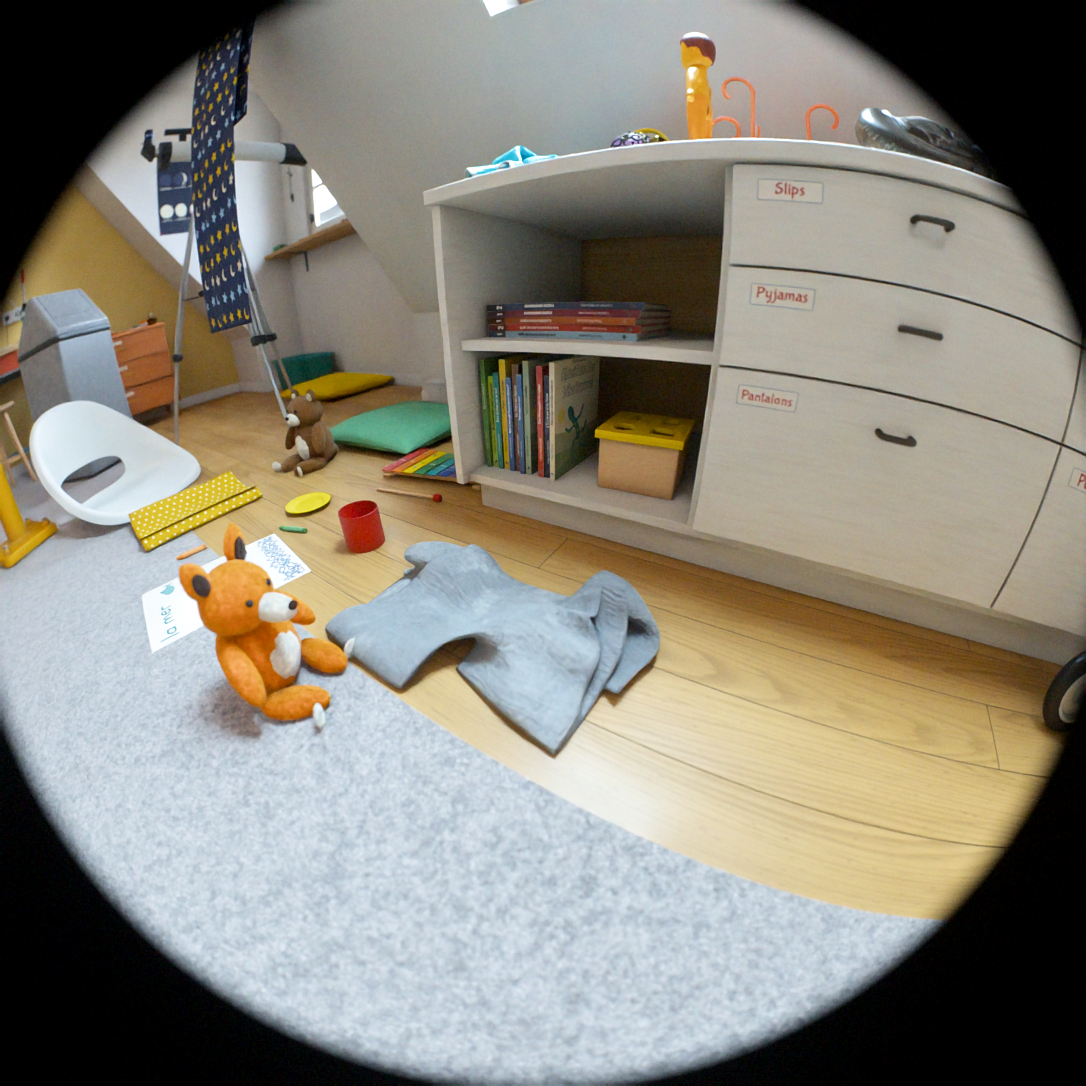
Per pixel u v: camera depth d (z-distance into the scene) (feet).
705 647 1.649
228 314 2.615
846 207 1.014
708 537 1.939
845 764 1.096
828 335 1.251
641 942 0.738
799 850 0.884
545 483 2.457
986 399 0.994
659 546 2.263
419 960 0.698
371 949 0.708
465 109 2.430
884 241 0.996
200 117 1.886
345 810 1.061
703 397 3.187
